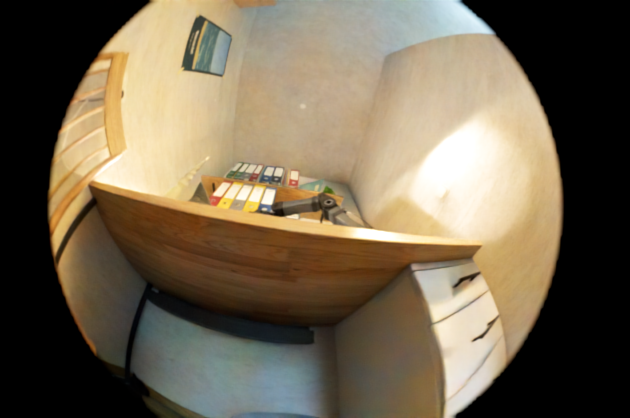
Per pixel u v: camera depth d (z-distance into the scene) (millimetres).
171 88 506
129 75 178
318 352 568
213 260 310
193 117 844
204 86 808
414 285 291
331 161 1938
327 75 1327
